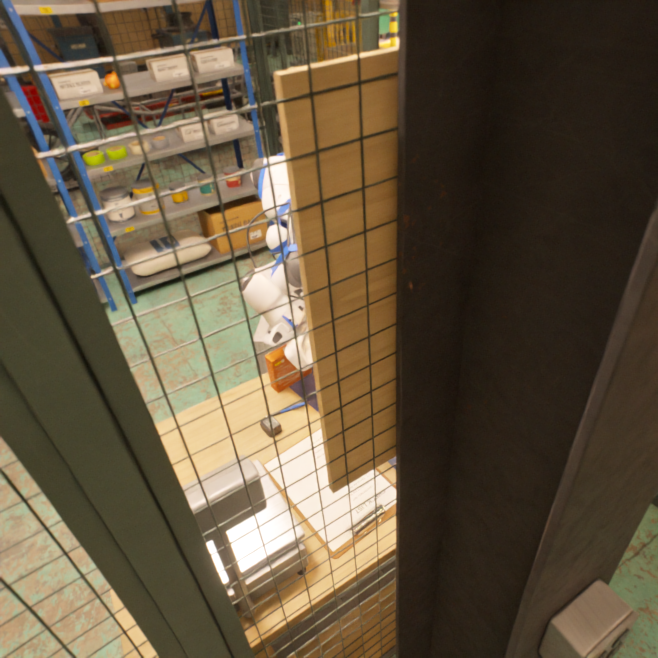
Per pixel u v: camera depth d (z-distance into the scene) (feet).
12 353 1.270
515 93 1.527
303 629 4.932
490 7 1.437
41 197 1.163
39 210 1.174
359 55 1.457
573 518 1.634
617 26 1.234
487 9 1.435
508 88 1.541
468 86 1.534
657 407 1.513
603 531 1.967
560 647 2.239
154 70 9.816
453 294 2.015
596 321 1.592
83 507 1.678
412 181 1.601
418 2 1.311
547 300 1.729
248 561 3.346
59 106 9.073
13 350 1.268
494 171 1.710
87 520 1.715
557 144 1.472
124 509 1.735
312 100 1.449
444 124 1.557
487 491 2.544
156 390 9.407
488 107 1.620
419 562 3.232
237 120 11.117
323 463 4.303
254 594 3.408
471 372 2.266
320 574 3.590
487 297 1.982
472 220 1.852
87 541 1.762
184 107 17.553
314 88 1.452
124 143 10.991
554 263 1.644
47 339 1.299
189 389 9.366
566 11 1.317
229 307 11.331
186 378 9.605
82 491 1.643
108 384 1.498
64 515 1.652
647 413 1.489
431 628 4.060
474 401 2.334
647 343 1.198
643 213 1.337
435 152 1.593
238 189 11.942
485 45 1.492
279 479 4.210
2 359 1.265
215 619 2.469
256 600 3.483
